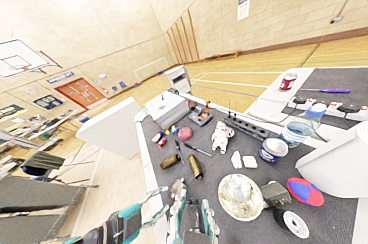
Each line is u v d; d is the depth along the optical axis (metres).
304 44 2.631
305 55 2.176
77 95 6.509
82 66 6.005
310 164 0.253
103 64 6.541
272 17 2.790
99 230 0.177
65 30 5.114
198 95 2.515
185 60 7.742
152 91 4.657
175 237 0.110
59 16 4.845
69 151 2.631
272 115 0.489
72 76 5.928
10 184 0.814
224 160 0.398
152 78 8.408
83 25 5.393
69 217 1.154
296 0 2.329
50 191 0.993
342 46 1.935
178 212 0.148
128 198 1.083
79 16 5.194
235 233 0.249
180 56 7.724
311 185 0.232
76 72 5.959
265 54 3.136
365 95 0.402
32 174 1.133
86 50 5.835
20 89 5.035
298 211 0.242
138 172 1.307
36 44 4.785
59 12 4.800
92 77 6.484
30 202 0.876
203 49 5.563
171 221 0.130
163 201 0.361
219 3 3.582
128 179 1.277
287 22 2.636
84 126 1.112
